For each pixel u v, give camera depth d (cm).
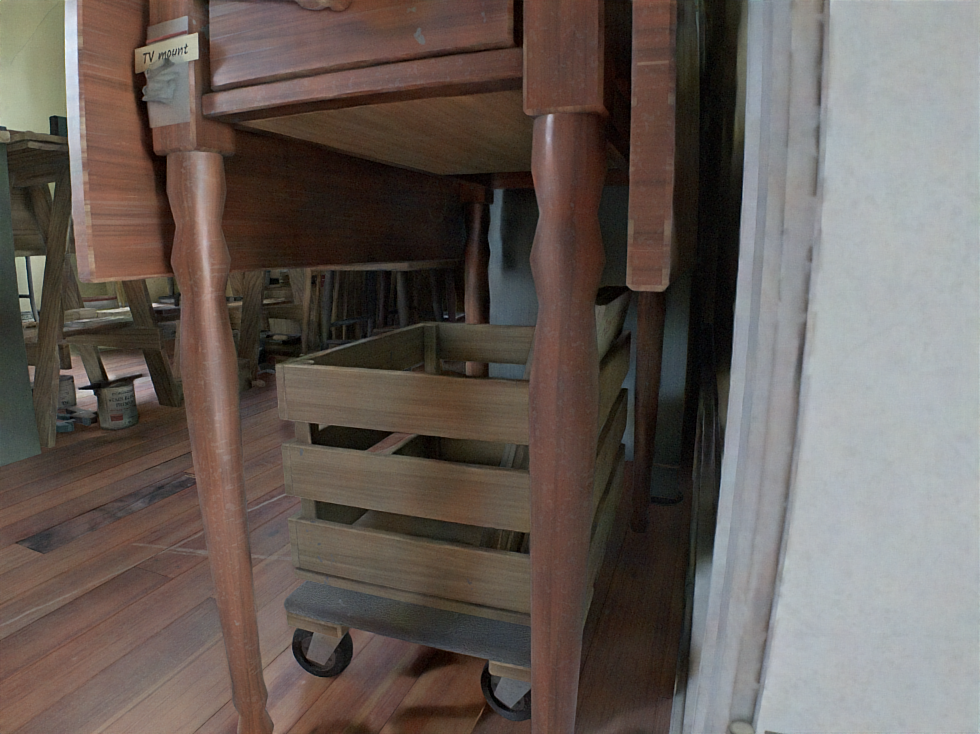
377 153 63.9
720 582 31.7
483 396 54.8
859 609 22.7
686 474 132.7
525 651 54.6
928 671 22.2
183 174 44.7
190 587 86.1
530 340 91.3
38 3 314.2
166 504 115.1
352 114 44.9
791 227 21.7
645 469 102.4
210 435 49.0
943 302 19.9
